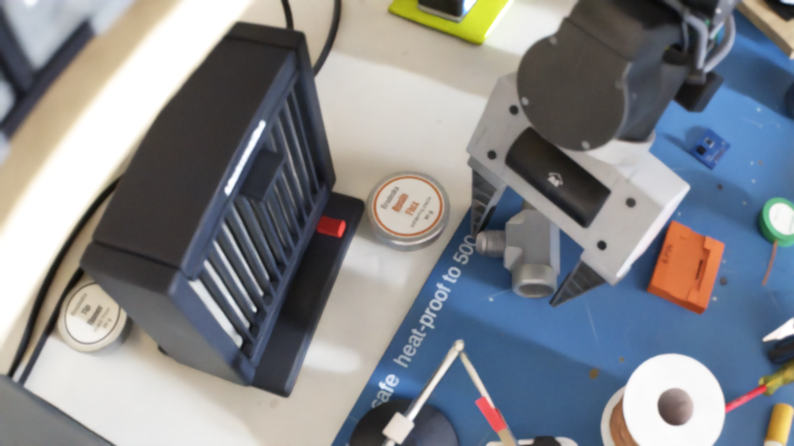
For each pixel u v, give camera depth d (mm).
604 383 492
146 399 492
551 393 490
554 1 607
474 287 515
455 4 560
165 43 142
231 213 359
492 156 448
